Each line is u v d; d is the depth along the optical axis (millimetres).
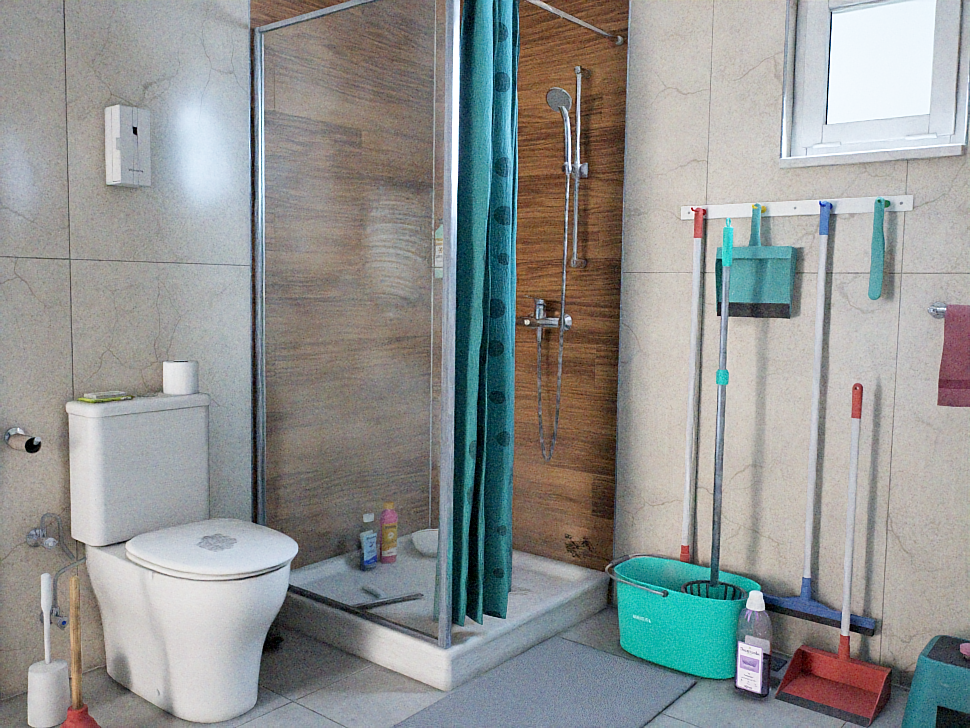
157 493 2479
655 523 2989
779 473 2704
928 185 2395
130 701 2348
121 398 2415
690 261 2854
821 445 2618
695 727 2258
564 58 3119
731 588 2722
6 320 2291
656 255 2931
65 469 2440
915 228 2422
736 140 2733
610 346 3064
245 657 2252
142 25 2532
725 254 2532
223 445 2842
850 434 2563
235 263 2833
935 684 2157
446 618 2423
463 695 2386
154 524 2477
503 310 2471
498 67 2421
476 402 2407
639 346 2991
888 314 2479
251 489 2940
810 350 2623
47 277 2367
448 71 2307
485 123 2368
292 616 2853
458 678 2462
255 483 2952
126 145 2430
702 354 2845
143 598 2219
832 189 2557
